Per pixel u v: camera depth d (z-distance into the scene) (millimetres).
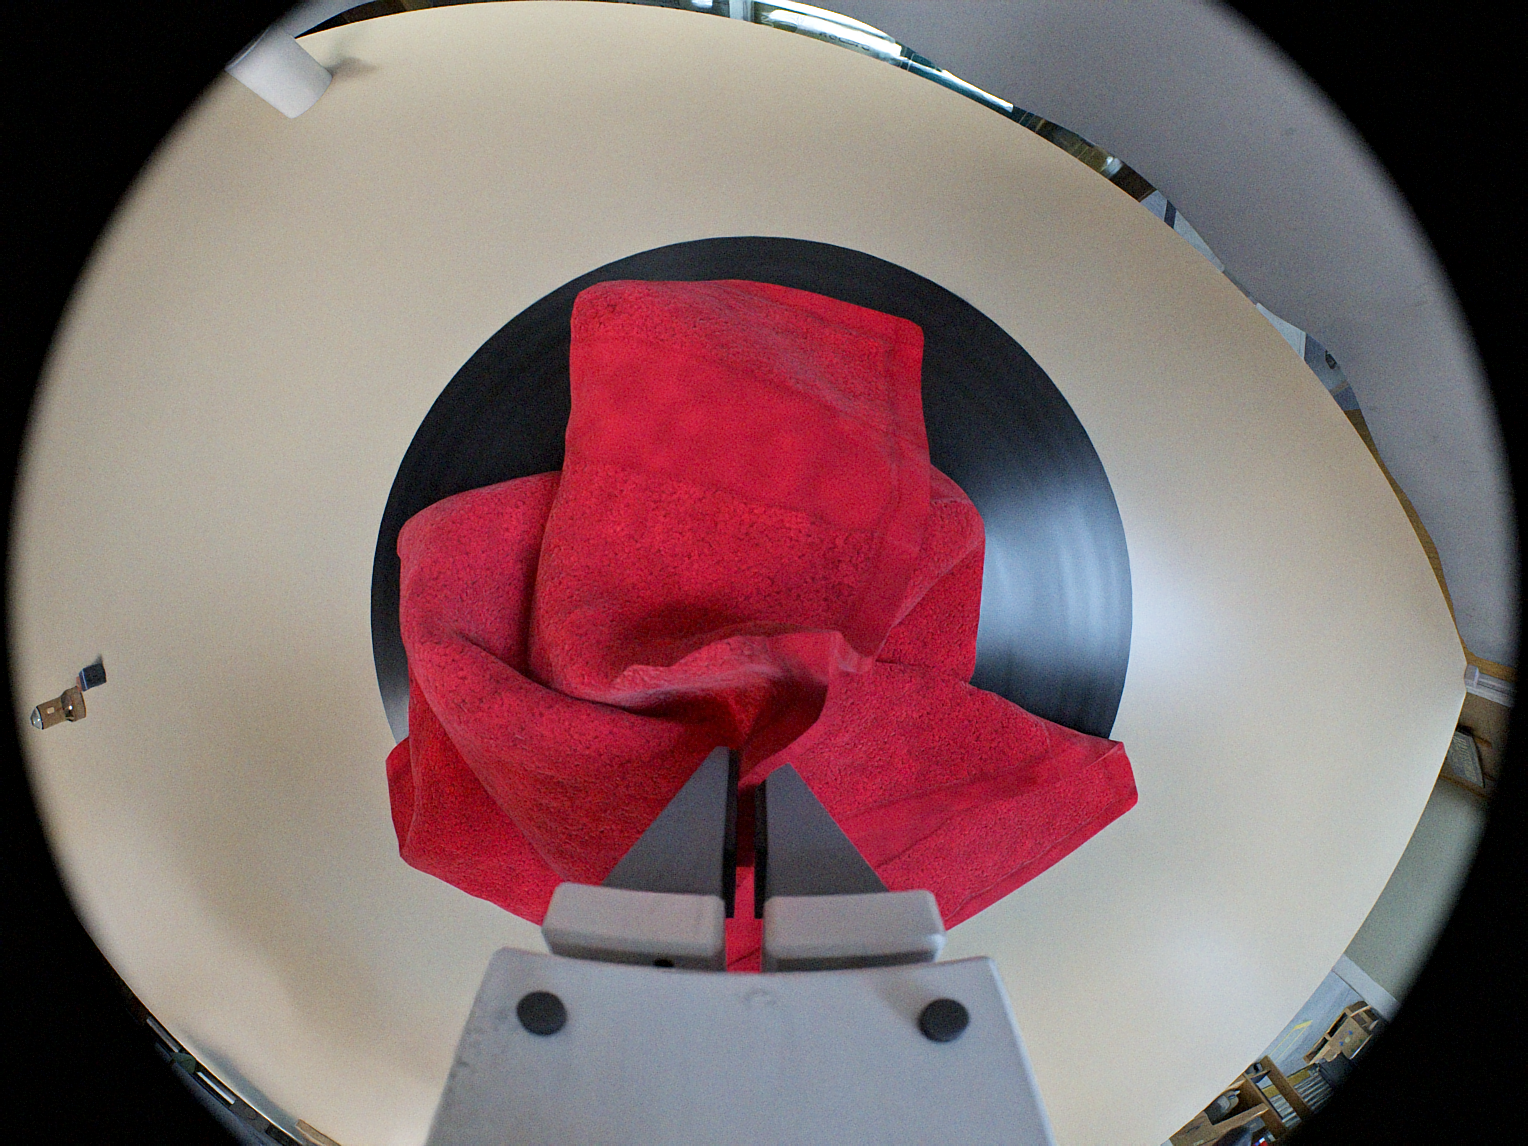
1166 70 92
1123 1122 259
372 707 187
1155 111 117
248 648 183
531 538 158
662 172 161
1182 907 212
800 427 135
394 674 183
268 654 183
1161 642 189
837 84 155
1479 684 187
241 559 177
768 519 134
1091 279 168
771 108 157
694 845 91
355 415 171
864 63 152
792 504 133
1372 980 628
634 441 133
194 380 162
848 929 69
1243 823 206
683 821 97
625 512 140
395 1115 242
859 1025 50
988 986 54
